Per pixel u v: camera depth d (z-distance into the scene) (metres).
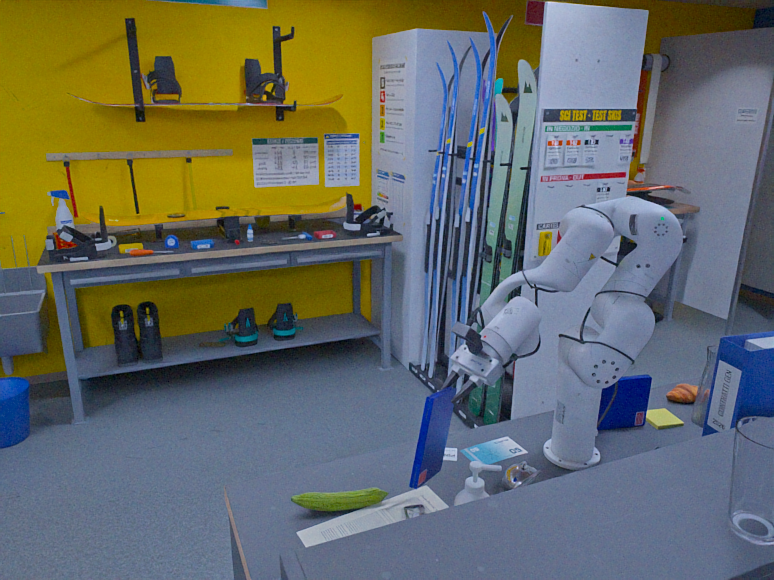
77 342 3.586
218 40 3.494
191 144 3.595
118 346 3.362
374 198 4.069
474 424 3.148
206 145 3.629
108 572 2.215
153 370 3.821
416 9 3.895
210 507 2.567
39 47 3.170
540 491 0.900
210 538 2.389
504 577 0.739
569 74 2.403
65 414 3.291
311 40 3.695
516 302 1.231
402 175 3.622
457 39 3.362
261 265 3.314
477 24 4.087
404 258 3.728
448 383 1.208
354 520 1.193
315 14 3.662
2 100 3.172
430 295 3.673
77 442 3.031
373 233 3.534
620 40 2.451
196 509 2.554
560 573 0.746
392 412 3.349
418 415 3.320
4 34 3.097
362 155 4.030
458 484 1.308
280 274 4.040
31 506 2.561
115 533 2.411
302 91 3.760
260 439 3.074
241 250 3.231
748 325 4.685
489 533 0.813
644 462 0.975
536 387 2.809
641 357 4.090
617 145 2.575
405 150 3.547
